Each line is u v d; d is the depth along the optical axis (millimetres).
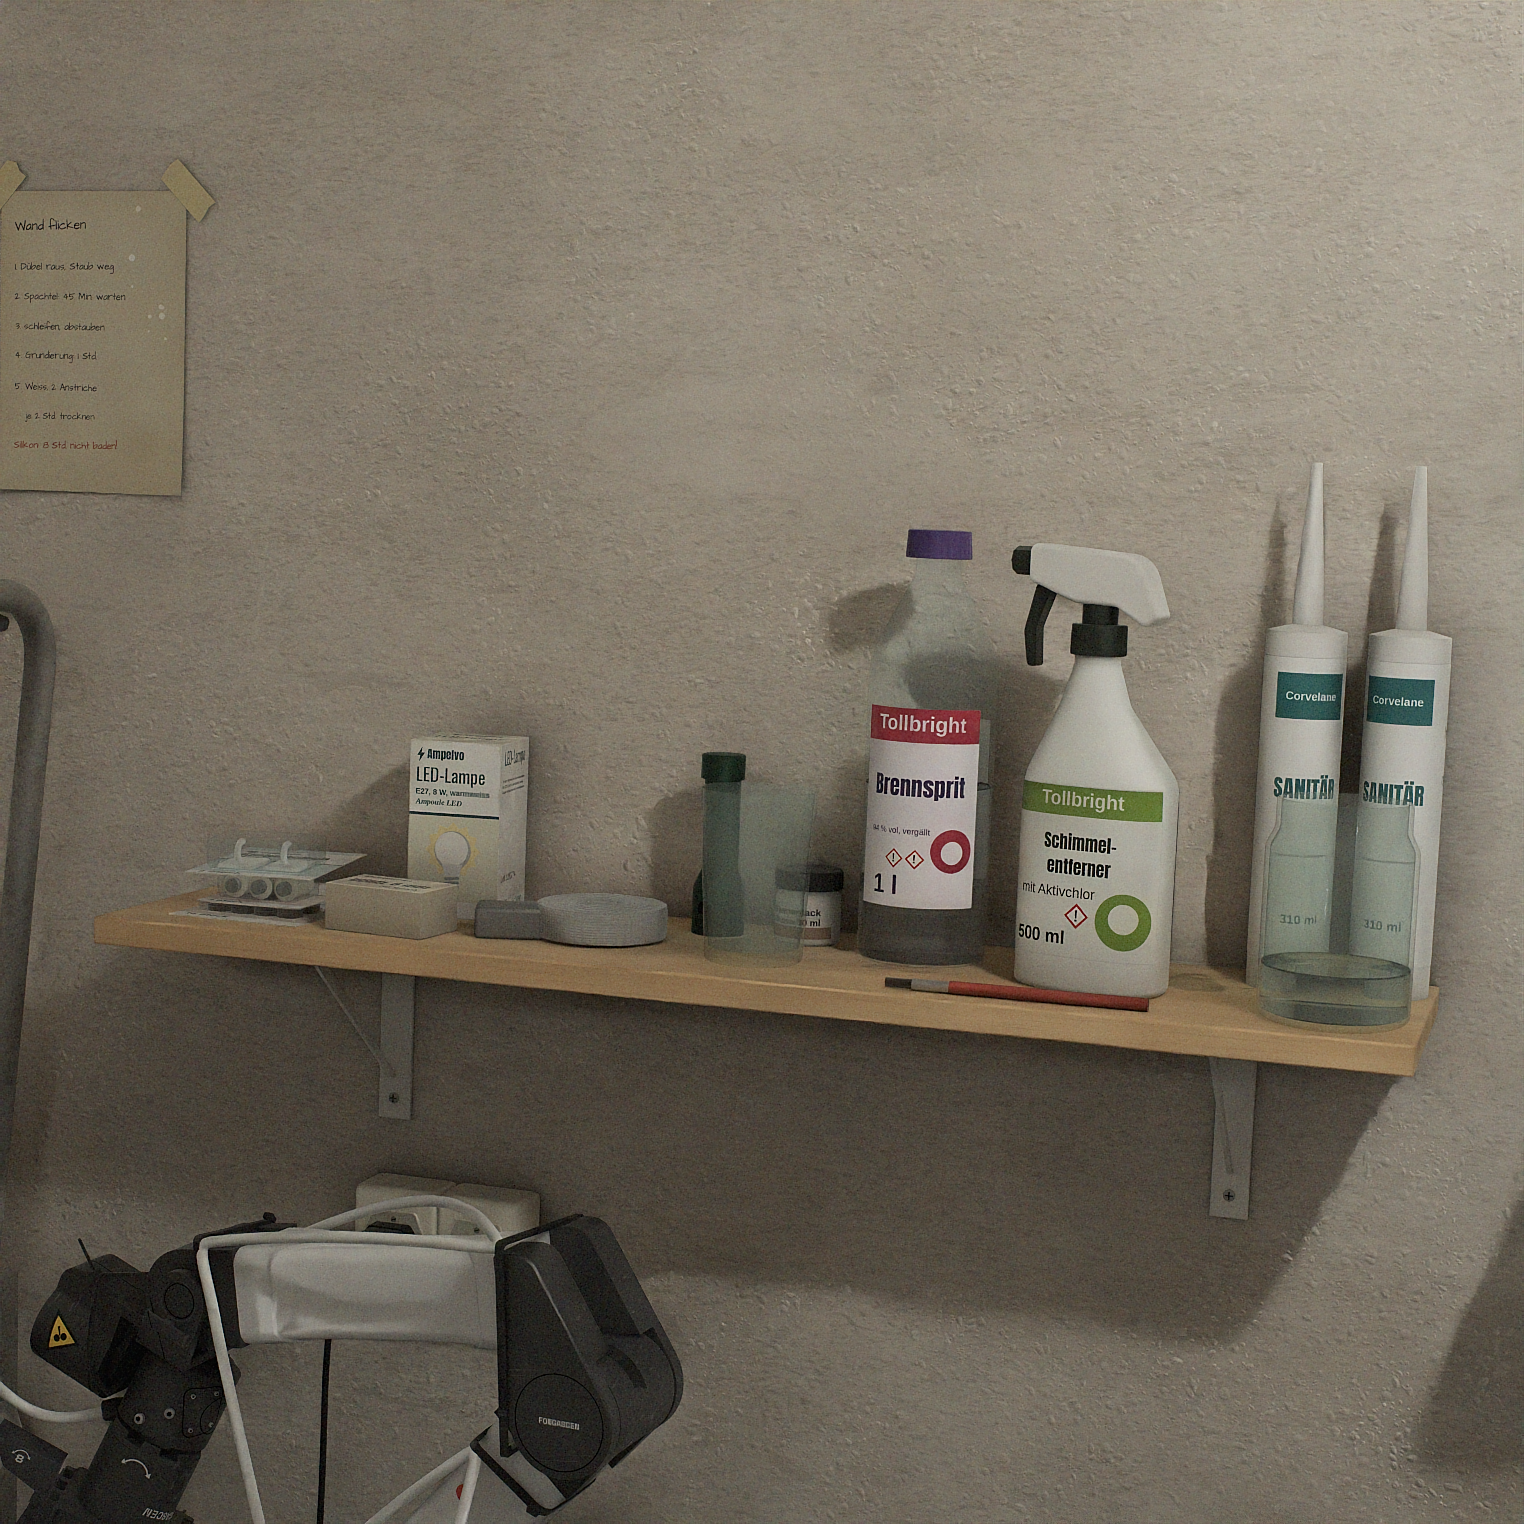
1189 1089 1687
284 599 1851
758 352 1731
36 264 1885
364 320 1814
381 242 1805
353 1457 1894
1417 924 1573
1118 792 1531
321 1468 1740
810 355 1720
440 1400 1869
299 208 1821
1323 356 1622
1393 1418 1666
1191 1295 1698
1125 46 1642
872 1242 1761
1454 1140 1639
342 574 1836
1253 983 1602
